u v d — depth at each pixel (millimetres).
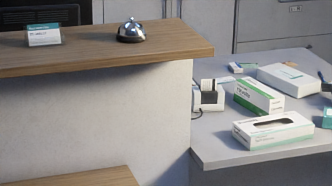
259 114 2390
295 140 2220
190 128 2299
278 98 2340
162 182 2203
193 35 2038
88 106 2015
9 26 2108
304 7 4296
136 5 3917
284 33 4320
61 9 2128
